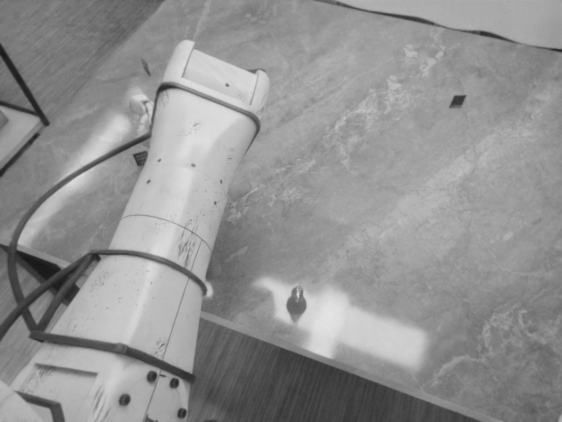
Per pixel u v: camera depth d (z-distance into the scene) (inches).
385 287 25.24
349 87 34.87
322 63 36.53
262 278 25.51
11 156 59.85
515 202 28.68
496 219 27.92
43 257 27.19
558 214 28.17
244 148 16.02
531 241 27.03
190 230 13.35
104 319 11.35
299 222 27.70
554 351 23.25
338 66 36.32
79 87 75.45
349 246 26.75
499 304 24.71
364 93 34.49
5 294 54.09
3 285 54.76
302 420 46.36
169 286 12.29
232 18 40.05
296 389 48.09
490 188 29.31
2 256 57.04
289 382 48.50
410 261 26.20
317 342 23.44
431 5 39.00
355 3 40.91
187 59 15.57
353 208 28.33
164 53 37.13
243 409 46.92
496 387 22.21
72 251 26.43
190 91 15.11
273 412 46.77
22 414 8.48
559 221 27.87
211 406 47.07
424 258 26.32
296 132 32.08
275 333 23.70
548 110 33.54
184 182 13.81
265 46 37.76
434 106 33.71
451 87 34.95
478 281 25.50
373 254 26.45
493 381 22.38
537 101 34.10
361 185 29.38
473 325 24.02
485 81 35.38
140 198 13.62
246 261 26.13
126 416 10.30
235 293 24.98
